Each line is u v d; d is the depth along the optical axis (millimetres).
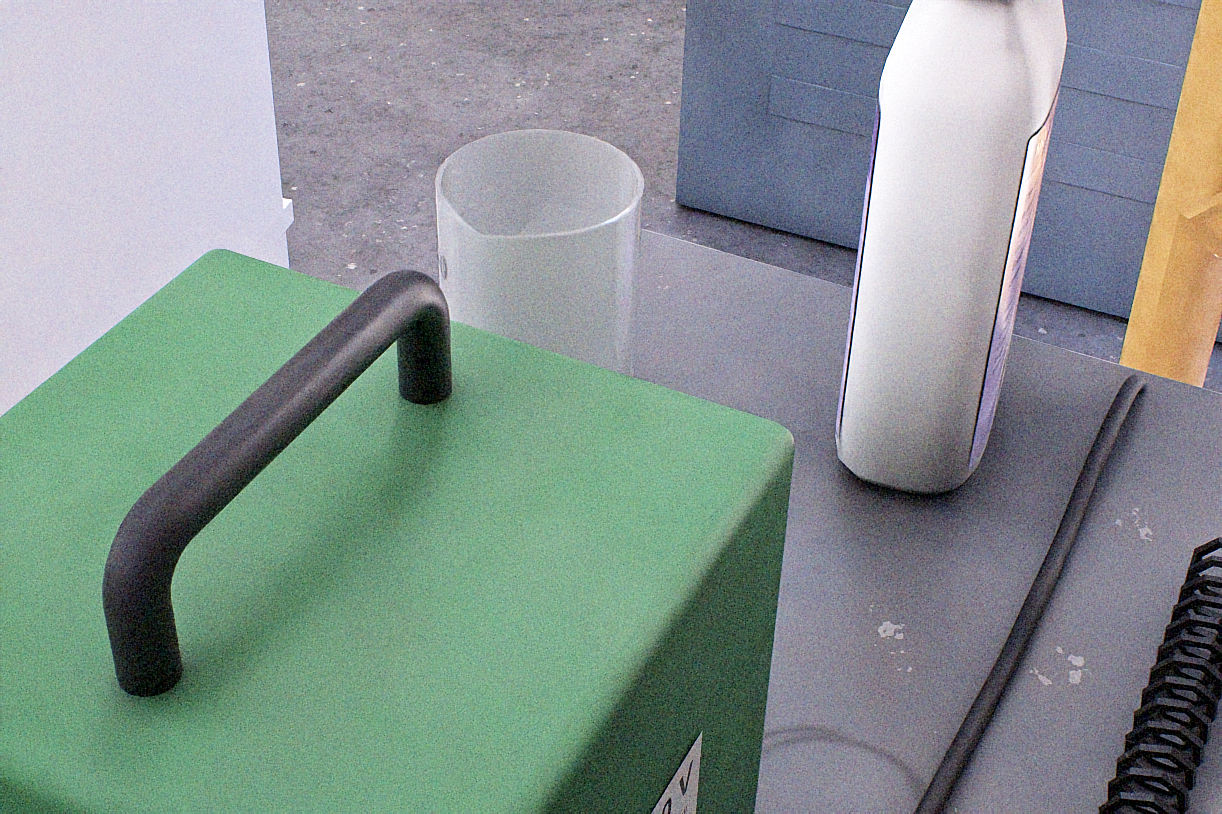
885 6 2027
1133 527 601
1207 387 2033
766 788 510
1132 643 559
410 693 343
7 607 358
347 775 327
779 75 2131
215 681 344
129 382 416
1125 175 2021
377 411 410
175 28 1143
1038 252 2119
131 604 327
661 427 409
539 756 332
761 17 2099
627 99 2517
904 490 610
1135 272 2083
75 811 325
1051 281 2133
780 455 406
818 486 613
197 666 347
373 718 338
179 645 351
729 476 396
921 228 547
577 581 369
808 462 623
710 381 657
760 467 400
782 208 2230
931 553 588
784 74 2127
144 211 1148
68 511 381
